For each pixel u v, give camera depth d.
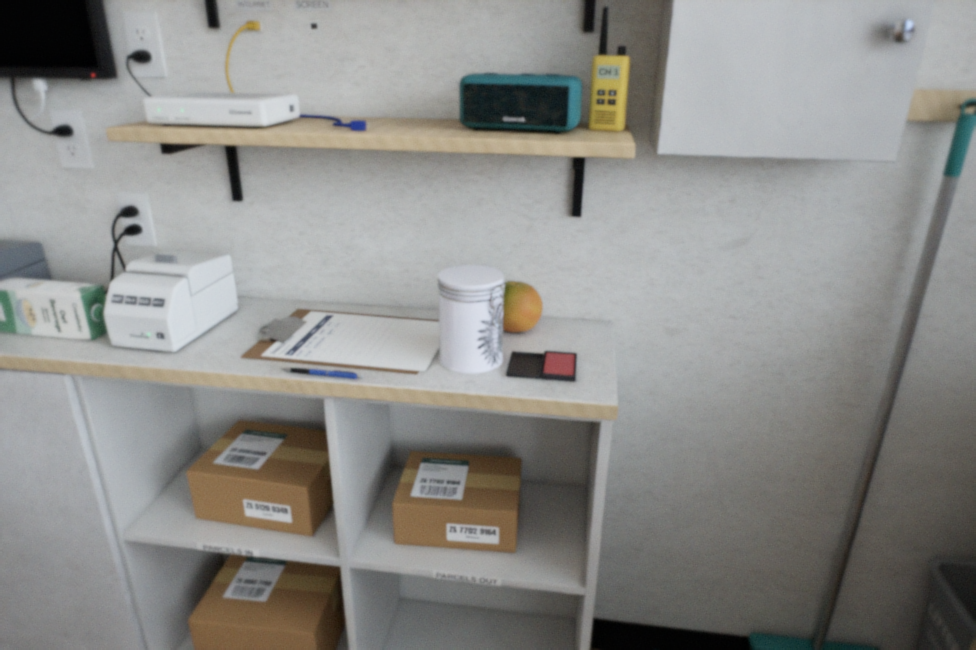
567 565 1.262
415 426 1.493
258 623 1.414
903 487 1.388
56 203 1.416
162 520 1.366
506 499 1.284
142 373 1.135
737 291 1.277
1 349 1.182
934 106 1.091
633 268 1.289
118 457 1.307
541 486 1.485
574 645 1.575
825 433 1.366
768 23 0.961
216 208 1.367
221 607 1.453
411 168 1.275
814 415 1.354
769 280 1.259
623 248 1.276
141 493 1.386
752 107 1.008
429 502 1.273
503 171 1.252
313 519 1.321
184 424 1.526
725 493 1.456
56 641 1.460
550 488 1.478
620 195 1.238
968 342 1.250
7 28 1.224
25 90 1.327
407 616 1.649
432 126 1.120
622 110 1.068
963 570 1.388
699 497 1.470
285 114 1.119
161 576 1.475
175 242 1.411
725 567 1.533
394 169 1.281
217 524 1.357
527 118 1.031
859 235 1.204
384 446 1.464
